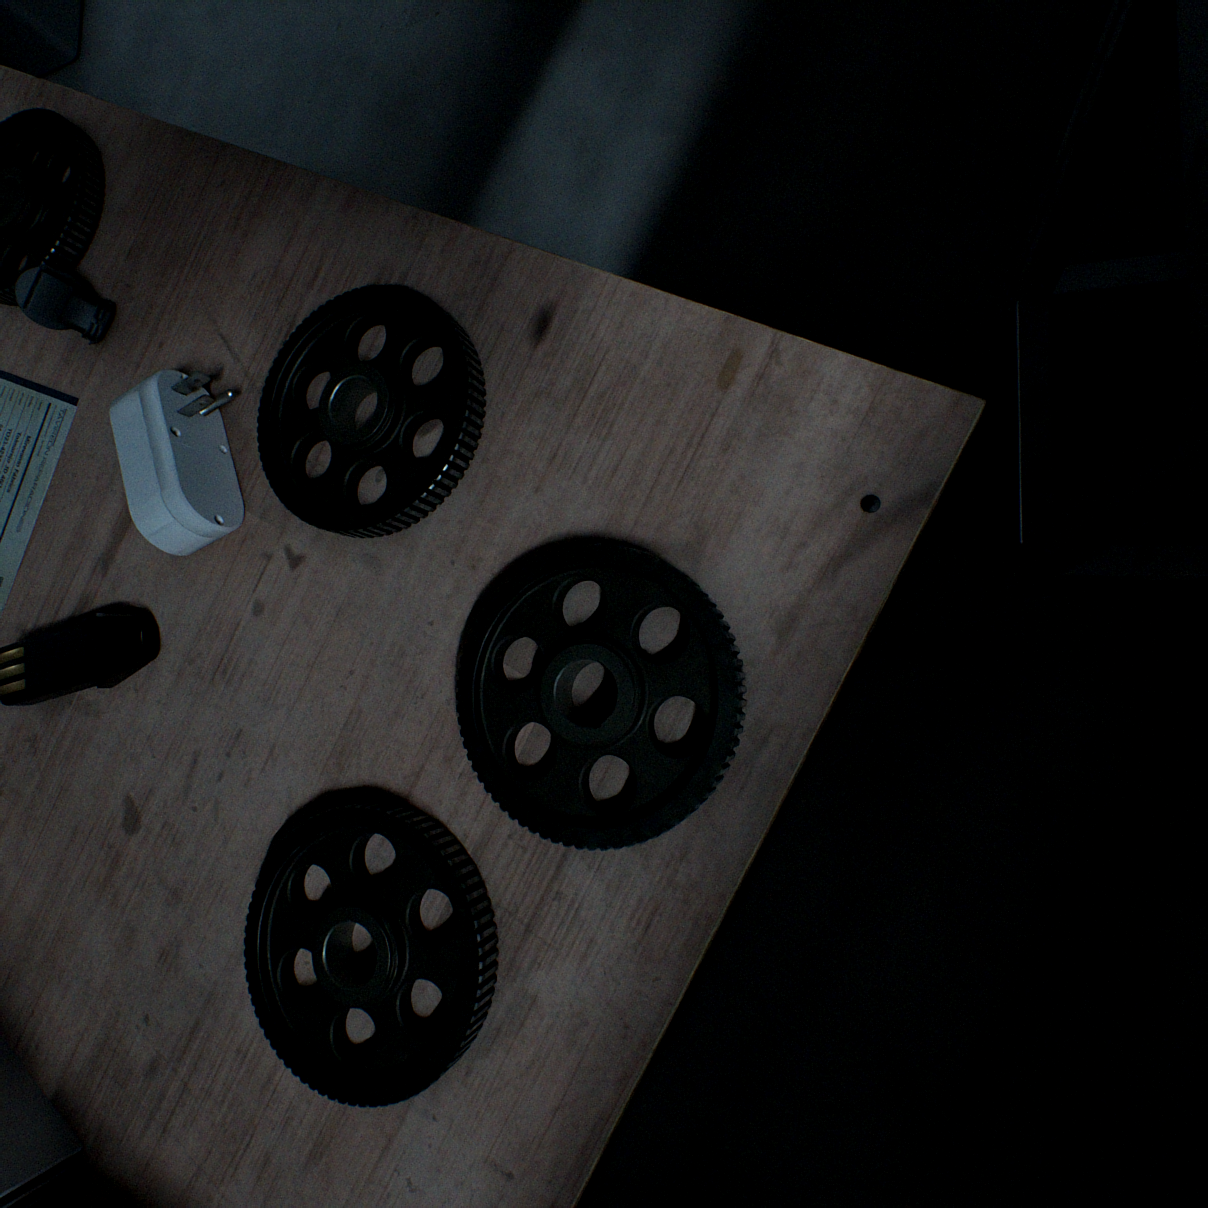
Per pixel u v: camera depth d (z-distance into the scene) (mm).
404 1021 289
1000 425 1015
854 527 265
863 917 993
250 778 337
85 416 403
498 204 1330
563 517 303
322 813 305
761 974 1025
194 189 398
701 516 284
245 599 351
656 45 1265
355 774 319
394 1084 279
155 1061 335
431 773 307
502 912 290
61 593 392
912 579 1026
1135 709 923
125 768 362
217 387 374
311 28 1537
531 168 1316
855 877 1002
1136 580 940
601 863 279
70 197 407
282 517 350
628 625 277
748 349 286
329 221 364
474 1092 284
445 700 310
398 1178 290
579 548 282
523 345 319
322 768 325
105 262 414
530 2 1363
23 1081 353
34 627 395
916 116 1105
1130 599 940
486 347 325
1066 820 932
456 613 313
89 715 374
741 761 267
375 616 326
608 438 300
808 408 276
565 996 277
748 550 276
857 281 1103
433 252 341
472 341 328
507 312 324
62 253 411
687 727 275
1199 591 917
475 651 290
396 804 307
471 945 276
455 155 1375
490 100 1364
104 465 394
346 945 305
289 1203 304
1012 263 1036
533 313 319
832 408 273
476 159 1358
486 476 317
